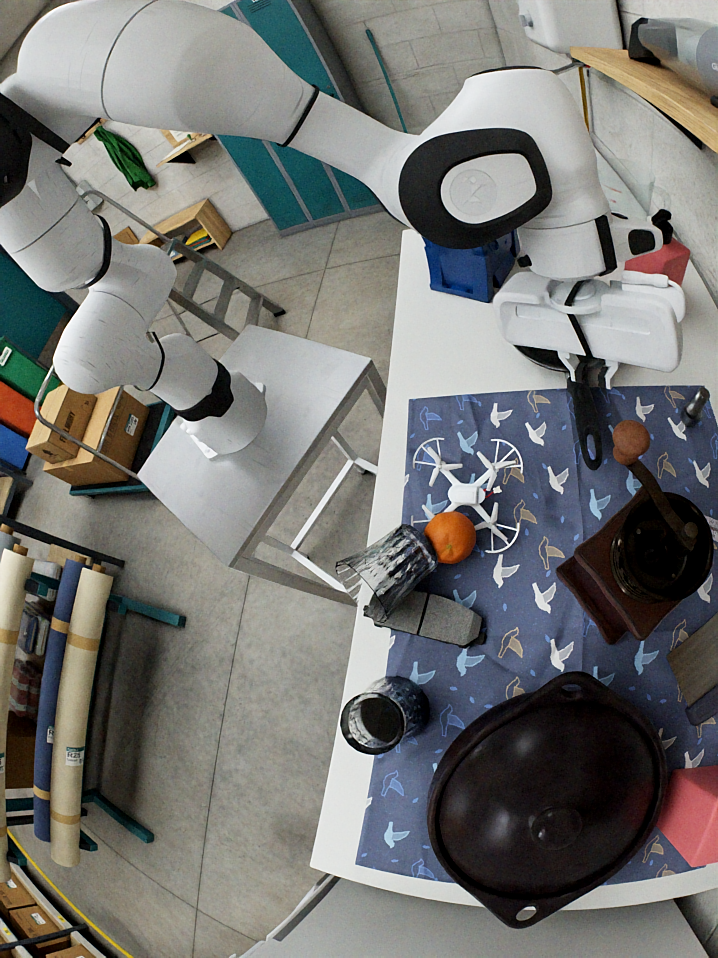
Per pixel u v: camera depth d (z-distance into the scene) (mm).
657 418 419
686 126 157
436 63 1514
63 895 1160
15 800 1006
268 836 1111
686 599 325
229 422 689
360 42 1454
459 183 200
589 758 247
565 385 497
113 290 446
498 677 392
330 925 277
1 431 2798
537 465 473
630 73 197
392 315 1915
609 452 436
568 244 233
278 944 228
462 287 623
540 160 184
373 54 1530
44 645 1505
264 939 854
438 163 193
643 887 178
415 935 255
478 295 603
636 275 233
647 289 233
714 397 385
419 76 1635
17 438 2960
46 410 1845
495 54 1338
